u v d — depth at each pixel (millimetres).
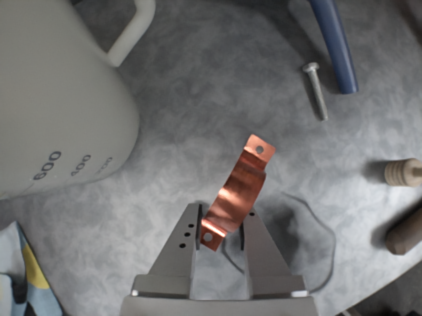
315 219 171
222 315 85
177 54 181
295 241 171
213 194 176
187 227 145
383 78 174
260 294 100
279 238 172
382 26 176
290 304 87
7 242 178
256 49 179
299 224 172
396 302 1011
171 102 180
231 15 181
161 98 180
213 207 140
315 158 174
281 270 114
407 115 172
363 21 177
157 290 103
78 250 178
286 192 174
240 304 89
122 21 185
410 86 173
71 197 180
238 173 140
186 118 179
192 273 123
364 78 175
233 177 139
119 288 176
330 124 174
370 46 176
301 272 171
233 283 173
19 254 175
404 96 173
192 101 179
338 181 173
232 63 179
